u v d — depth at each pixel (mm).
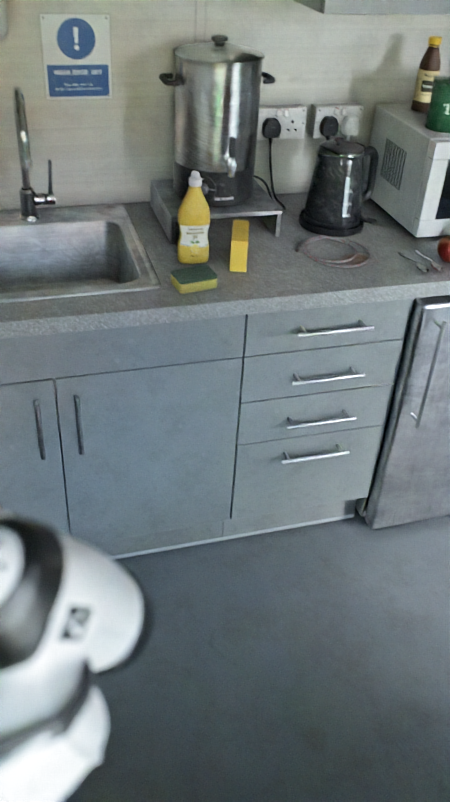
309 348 1898
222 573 2224
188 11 1898
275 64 2035
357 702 1904
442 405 2097
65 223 2010
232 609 2120
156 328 1738
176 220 1899
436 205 1966
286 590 2184
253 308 1731
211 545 2312
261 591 2177
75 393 1783
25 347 1673
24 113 1704
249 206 1974
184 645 2016
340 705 1895
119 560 2245
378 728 1849
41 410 1785
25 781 564
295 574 2235
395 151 2058
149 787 1706
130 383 1809
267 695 1907
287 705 1888
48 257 2046
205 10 1908
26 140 1714
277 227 1990
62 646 605
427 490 2301
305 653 2014
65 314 1619
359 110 2136
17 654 577
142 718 1840
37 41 1845
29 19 1812
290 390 1963
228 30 1951
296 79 2075
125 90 1969
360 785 1733
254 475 2112
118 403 1835
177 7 1886
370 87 2147
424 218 1979
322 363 1939
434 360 1927
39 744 558
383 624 2103
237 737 1813
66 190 2081
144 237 1961
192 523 2158
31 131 1964
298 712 1874
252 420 1988
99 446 1898
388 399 2081
